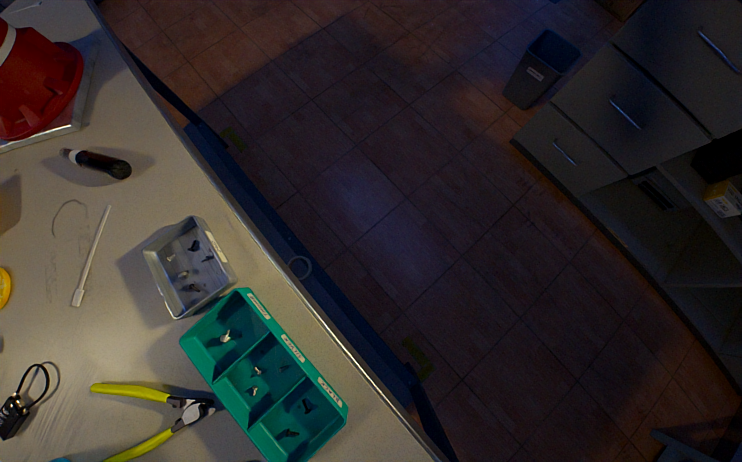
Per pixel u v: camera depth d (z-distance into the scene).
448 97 1.280
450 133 1.232
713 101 0.499
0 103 0.280
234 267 0.295
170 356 0.272
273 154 1.204
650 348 1.004
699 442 0.903
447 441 0.509
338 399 0.253
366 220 1.132
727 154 0.614
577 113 0.812
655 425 0.930
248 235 0.304
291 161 1.196
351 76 1.308
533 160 1.176
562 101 0.826
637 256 0.999
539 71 1.036
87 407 0.257
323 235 1.116
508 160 1.201
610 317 1.036
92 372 0.266
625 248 1.064
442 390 0.977
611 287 1.066
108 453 0.246
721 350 0.895
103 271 0.293
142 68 0.706
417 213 1.140
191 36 1.382
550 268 1.085
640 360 0.994
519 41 1.376
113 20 1.434
